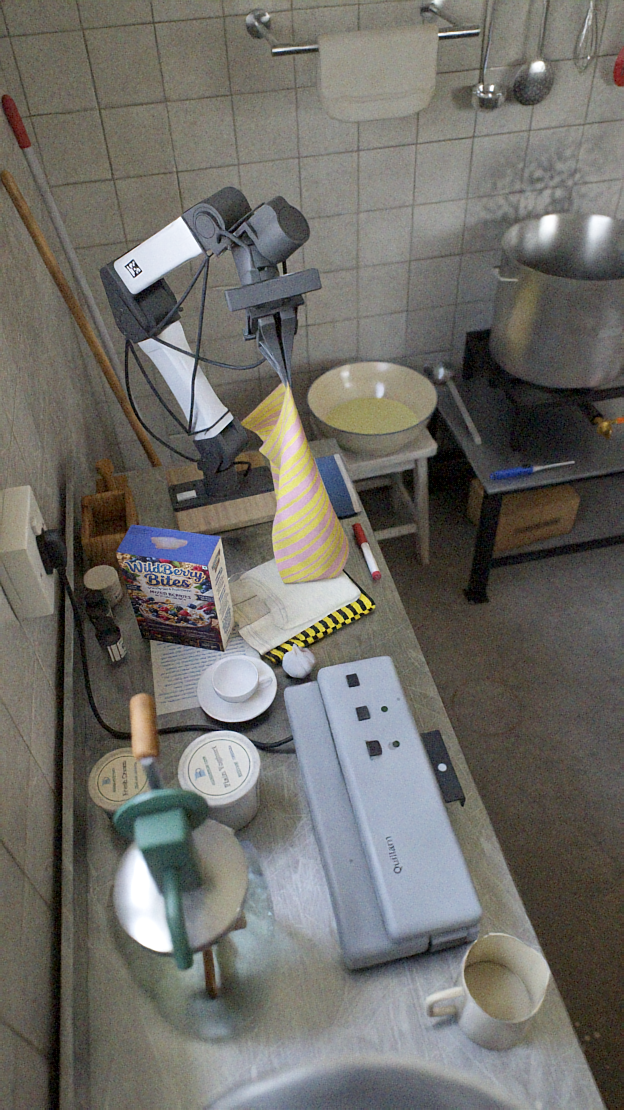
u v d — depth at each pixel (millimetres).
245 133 1848
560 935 1660
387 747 1005
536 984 835
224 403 2356
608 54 1901
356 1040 844
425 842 914
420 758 992
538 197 2117
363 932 876
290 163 1917
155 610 1190
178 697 1170
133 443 2385
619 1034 1527
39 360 1465
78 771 1042
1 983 699
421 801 950
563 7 1808
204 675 1176
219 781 967
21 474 1145
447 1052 833
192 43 1699
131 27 1656
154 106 1768
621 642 2206
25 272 1488
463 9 1767
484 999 864
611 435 2154
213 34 1696
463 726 2032
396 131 1918
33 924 820
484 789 1904
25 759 901
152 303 1247
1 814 782
